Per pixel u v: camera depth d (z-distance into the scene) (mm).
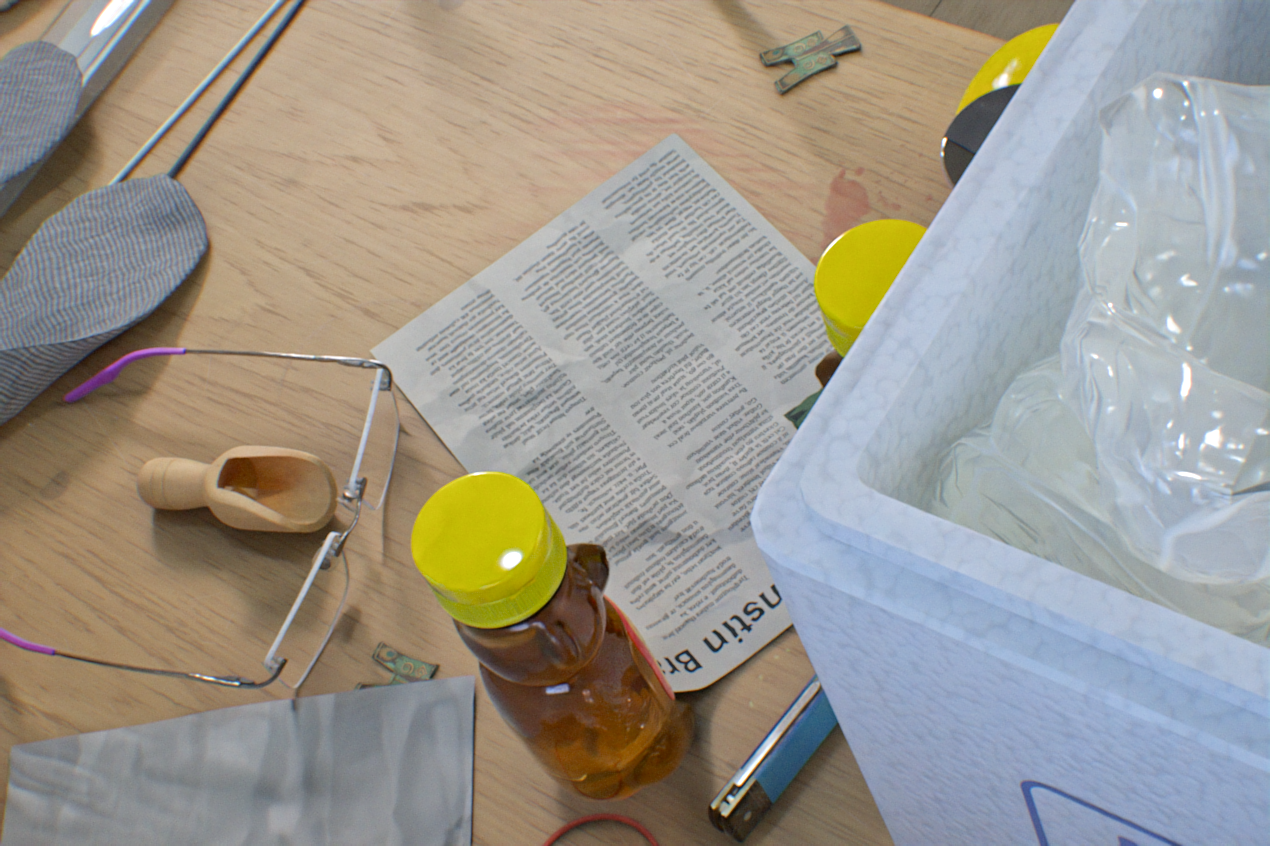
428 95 1001
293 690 858
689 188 935
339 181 988
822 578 584
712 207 926
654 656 817
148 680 877
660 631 829
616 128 963
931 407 612
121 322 954
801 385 870
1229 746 532
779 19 972
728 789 769
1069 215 645
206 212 998
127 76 1056
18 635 904
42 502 936
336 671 858
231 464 896
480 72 1000
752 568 834
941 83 931
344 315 948
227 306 966
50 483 941
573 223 941
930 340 602
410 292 945
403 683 846
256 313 960
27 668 895
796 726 775
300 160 1000
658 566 844
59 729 876
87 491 933
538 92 985
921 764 659
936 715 618
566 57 992
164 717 867
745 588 830
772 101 949
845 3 967
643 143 955
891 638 590
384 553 880
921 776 668
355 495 866
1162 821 591
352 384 927
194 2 1070
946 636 568
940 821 693
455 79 1002
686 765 801
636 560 848
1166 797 576
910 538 572
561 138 968
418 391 915
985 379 635
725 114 952
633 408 885
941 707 611
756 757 770
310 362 939
